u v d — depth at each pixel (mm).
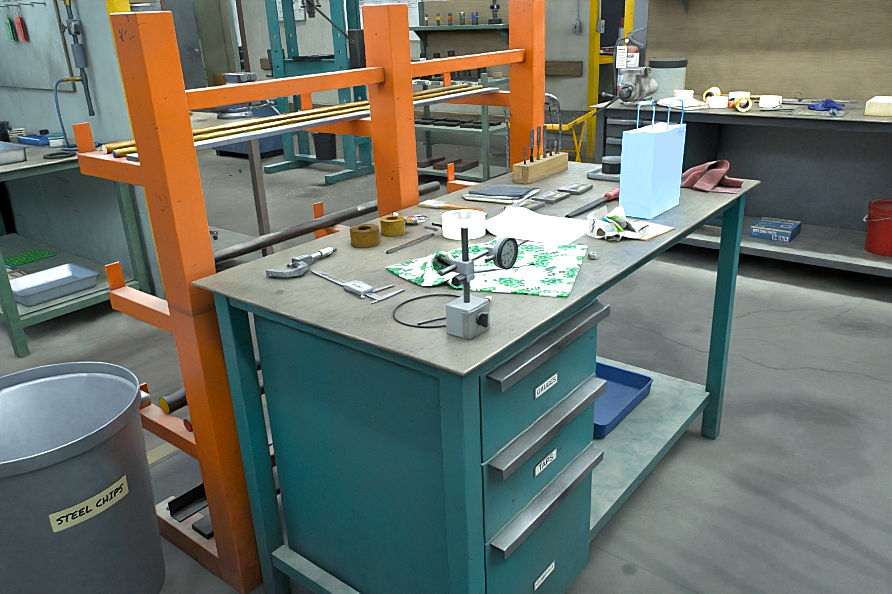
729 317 2329
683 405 2365
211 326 1652
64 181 4115
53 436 1980
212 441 1736
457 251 1628
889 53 3688
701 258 4223
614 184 2230
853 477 2263
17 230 4804
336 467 1579
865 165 3947
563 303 1361
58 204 4264
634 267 1664
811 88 3960
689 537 2042
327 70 6524
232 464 1780
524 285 1448
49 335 3575
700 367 2979
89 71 3548
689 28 4265
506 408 1325
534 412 1416
